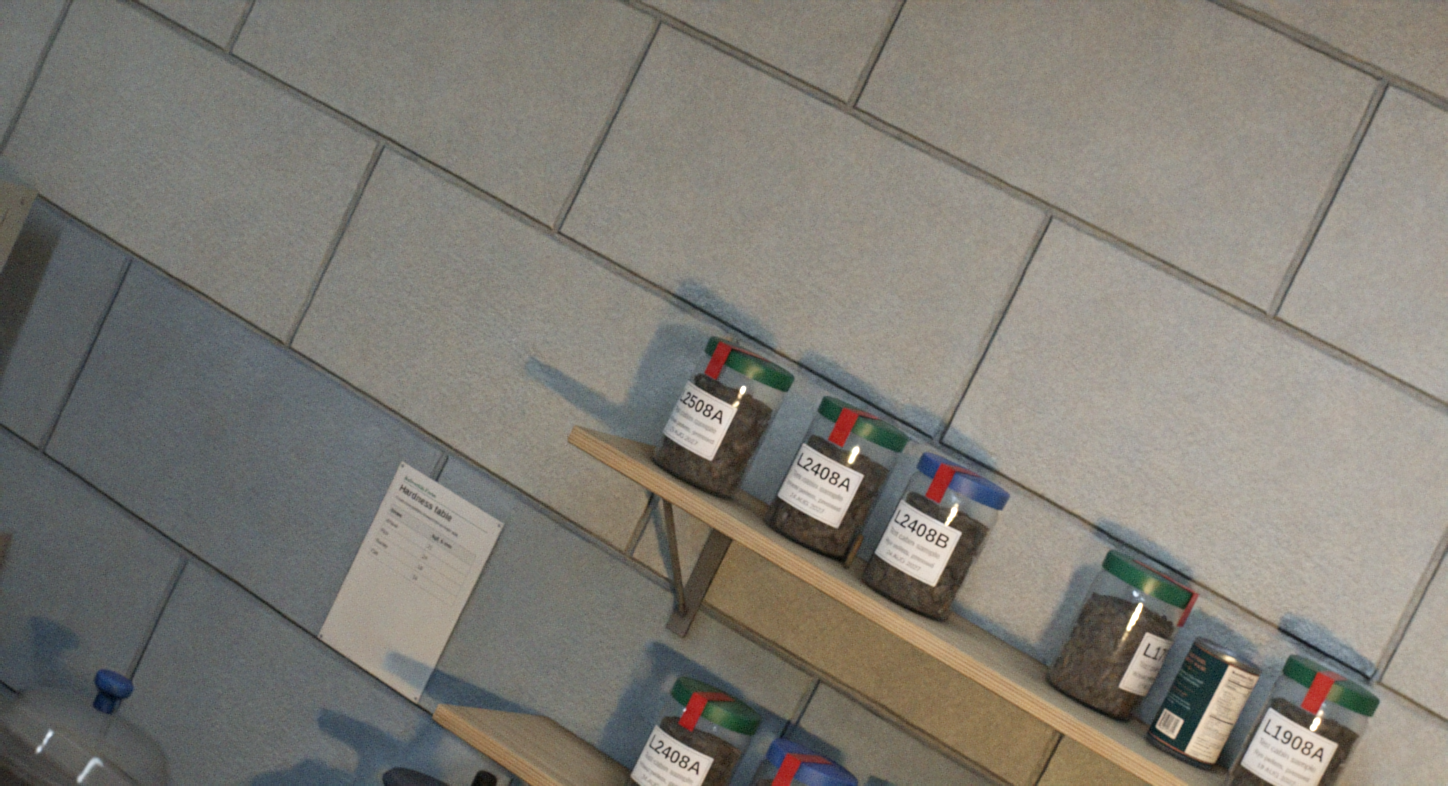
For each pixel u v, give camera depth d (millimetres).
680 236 3408
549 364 3462
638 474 3153
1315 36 3105
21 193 3731
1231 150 3130
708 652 3321
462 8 3583
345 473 3566
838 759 3234
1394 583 2991
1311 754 2846
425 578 3491
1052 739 3130
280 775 3550
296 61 3681
